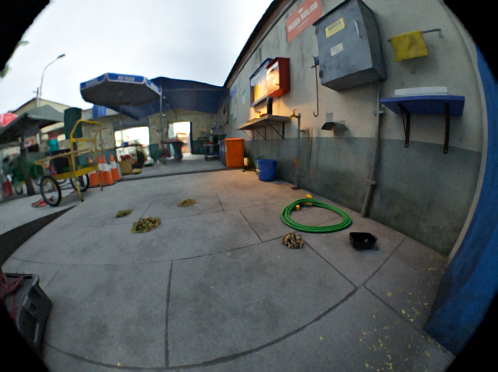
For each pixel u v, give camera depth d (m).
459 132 0.233
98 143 6.083
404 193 0.566
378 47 0.440
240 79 2.862
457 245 0.231
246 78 2.528
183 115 7.599
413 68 0.346
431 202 0.417
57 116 1.793
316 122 1.166
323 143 1.137
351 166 0.910
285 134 1.657
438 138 0.347
